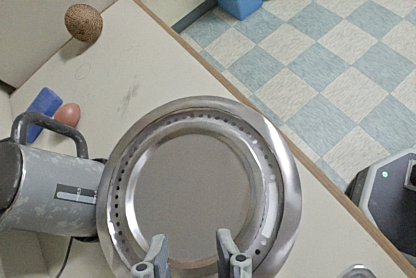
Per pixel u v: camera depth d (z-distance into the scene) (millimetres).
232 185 289
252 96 1486
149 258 159
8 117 659
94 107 569
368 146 1180
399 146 1131
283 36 1588
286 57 1519
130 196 320
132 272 142
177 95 506
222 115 329
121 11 694
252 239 253
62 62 690
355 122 1244
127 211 310
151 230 297
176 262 271
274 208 269
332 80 1370
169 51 563
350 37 1438
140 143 354
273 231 257
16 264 390
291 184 262
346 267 309
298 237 343
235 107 317
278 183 275
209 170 305
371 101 1257
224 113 329
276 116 1392
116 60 610
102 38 669
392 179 873
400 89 1229
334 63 1406
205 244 272
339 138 1240
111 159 346
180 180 311
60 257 446
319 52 1463
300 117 1347
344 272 306
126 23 660
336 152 1219
